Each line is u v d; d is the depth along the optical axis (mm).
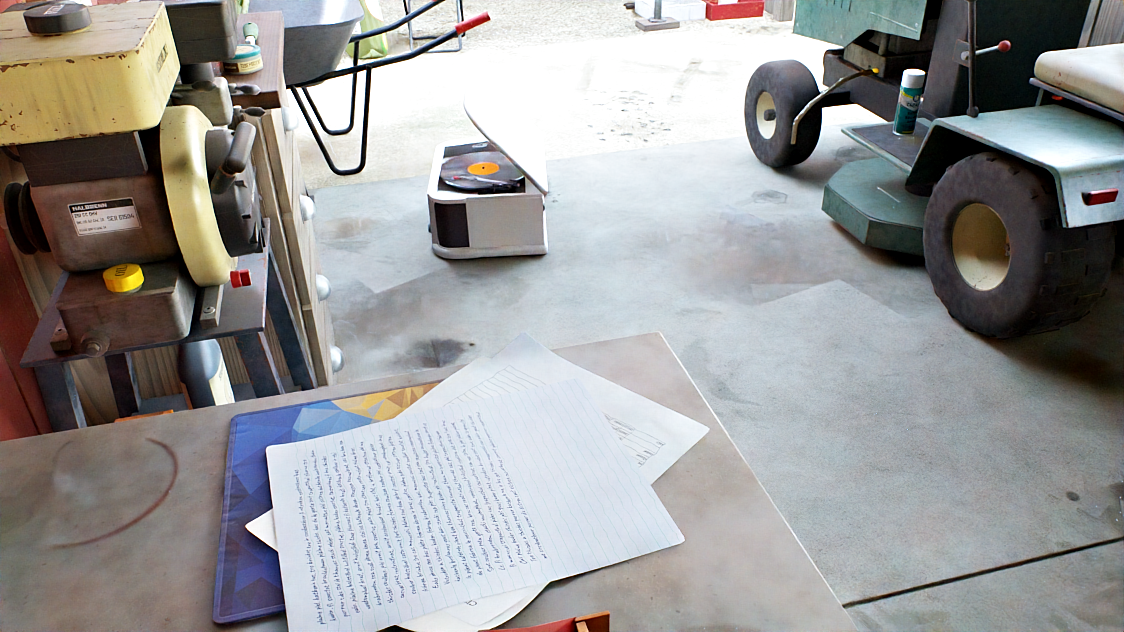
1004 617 1526
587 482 685
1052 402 2029
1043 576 1600
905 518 1731
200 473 709
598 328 2351
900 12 2686
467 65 4508
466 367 822
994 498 1772
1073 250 1967
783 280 2542
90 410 1593
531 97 4037
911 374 2137
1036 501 1761
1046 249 1972
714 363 2199
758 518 650
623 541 633
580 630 547
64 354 1044
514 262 2681
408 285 2578
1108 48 2235
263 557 626
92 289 1024
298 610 585
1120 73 2057
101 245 1034
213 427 759
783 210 2941
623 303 2457
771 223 2860
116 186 1005
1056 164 1878
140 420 770
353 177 3286
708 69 4334
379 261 2710
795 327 2329
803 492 1801
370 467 702
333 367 1953
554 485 683
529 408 767
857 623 1524
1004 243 2278
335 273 2652
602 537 636
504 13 5461
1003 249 2276
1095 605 1542
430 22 5314
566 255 2710
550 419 753
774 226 2841
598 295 2499
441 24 5264
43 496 691
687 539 634
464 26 3112
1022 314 2064
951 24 2532
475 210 2633
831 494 1794
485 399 777
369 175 3299
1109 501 1756
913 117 2630
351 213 3014
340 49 3088
